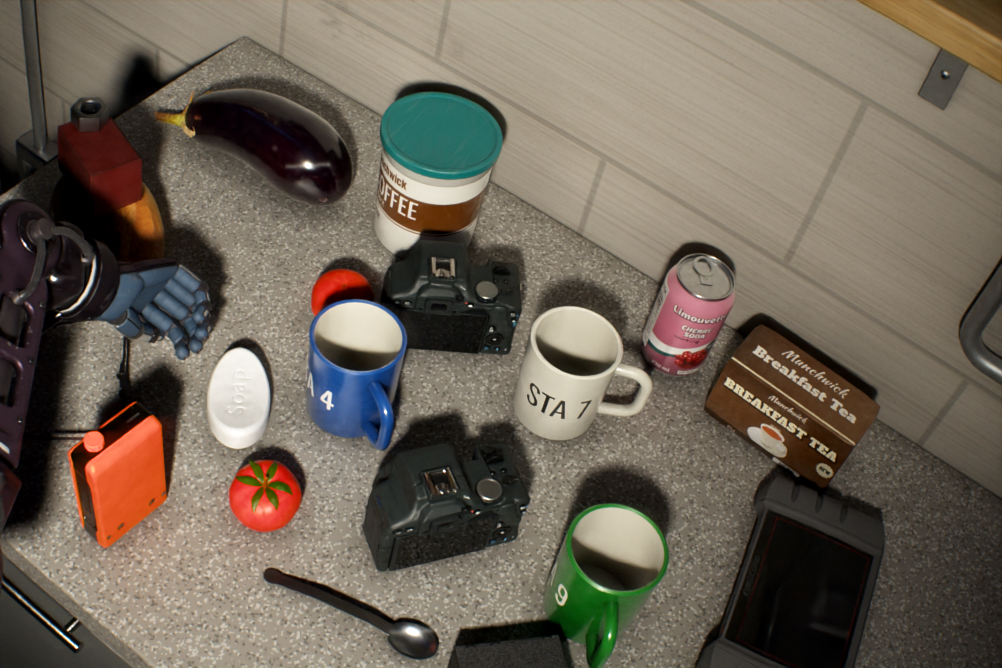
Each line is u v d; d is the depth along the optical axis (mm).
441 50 1204
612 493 1041
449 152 1095
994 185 933
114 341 1051
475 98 1217
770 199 1078
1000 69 639
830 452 1040
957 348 1048
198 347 986
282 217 1184
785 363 1069
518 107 1191
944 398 1089
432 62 1221
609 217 1207
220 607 907
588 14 1074
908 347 1081
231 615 905
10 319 797
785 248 1101
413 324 1078
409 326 1080
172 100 1268
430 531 912
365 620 908
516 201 1256
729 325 1198
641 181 1155
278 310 1107
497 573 971
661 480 1059
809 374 1066
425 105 1132
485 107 1216
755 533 1002
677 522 1033
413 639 918
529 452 1054
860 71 948
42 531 919
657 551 912
